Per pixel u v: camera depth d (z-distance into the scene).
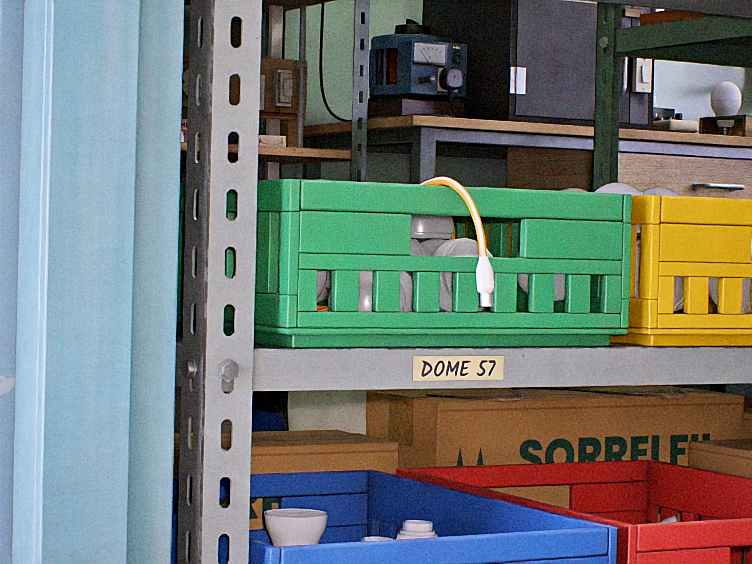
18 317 1.286
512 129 3.625
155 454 1.292
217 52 1.315
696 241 1.517
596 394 2.068
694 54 2.535
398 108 3.661
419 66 3.643
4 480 1.291
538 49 3.667
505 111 3.648
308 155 3.579
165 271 1.292
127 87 1.263
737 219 1.536
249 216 1.330
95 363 1.257
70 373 1.249
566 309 1.465
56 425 1.245
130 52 1.263
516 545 1.439
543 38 3.672
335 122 4.061
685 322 1.514
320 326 1.355
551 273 1.453
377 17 4.103
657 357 1.508
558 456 1.992
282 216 1.350
